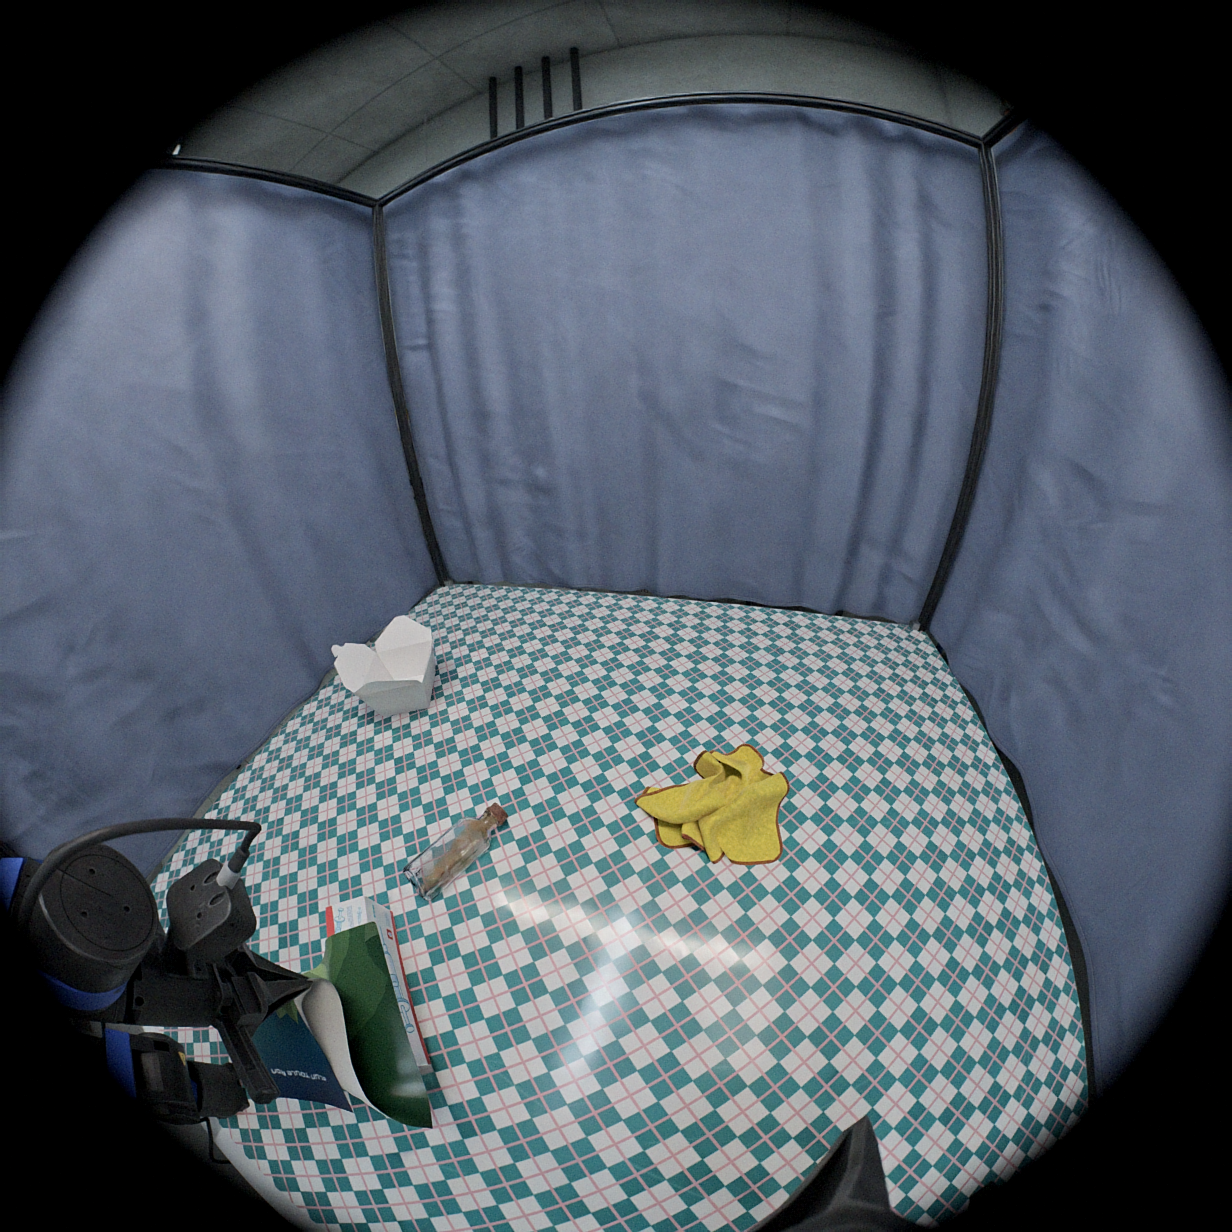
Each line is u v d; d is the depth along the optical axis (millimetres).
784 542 684
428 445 750
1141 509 133
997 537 422
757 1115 130
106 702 206
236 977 92
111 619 215
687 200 344
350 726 526
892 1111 96
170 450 255
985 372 341
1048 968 127
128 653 245
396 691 515
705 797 360
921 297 327
